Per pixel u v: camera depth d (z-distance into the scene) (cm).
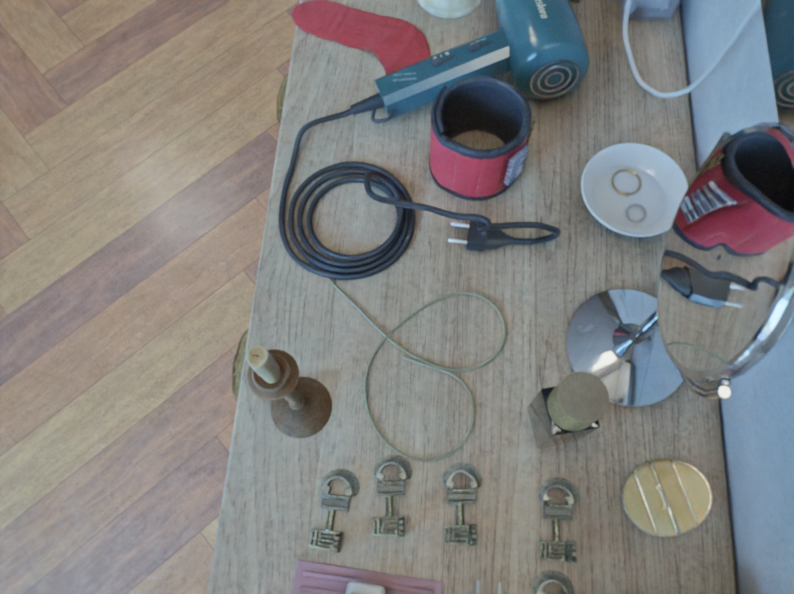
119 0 181.3
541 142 73.7
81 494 135.9
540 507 60.3
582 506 60.3
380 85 72.3
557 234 65.9
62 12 180.4
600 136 73.8
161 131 166.1
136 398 142.5
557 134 74.0
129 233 156.4
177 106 168.6
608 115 74.7
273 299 68.2
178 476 136.6
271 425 63.7
